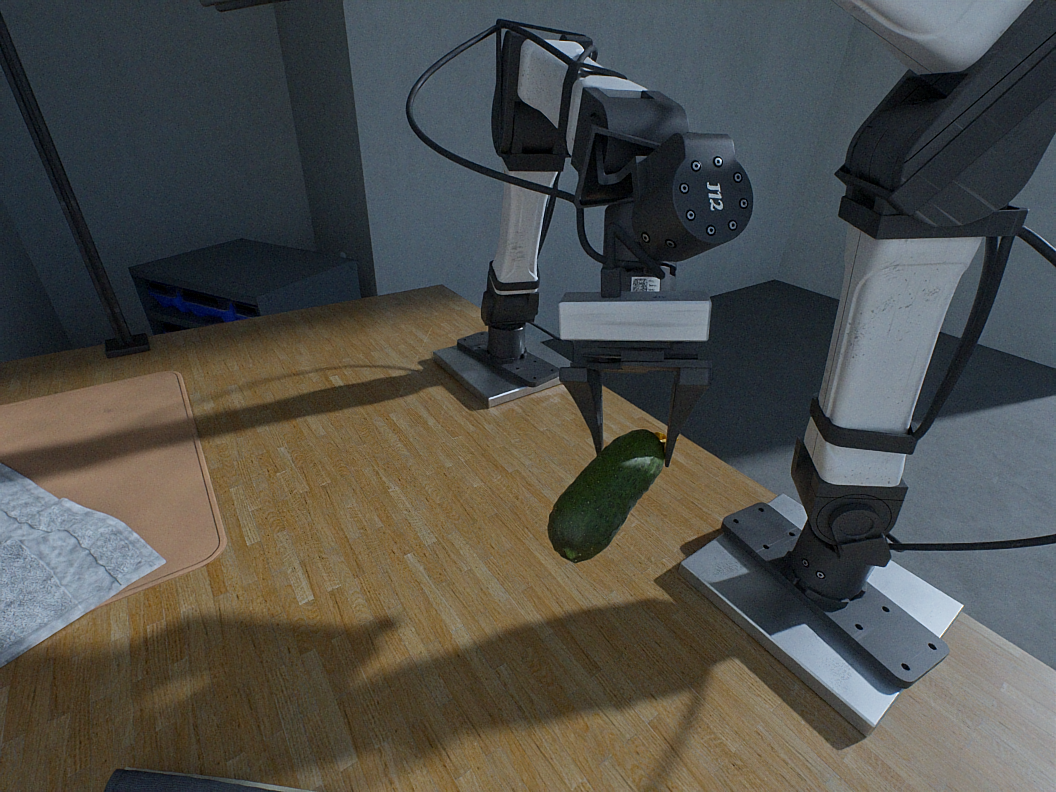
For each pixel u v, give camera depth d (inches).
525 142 22.82
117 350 33.36
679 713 15.72
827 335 125.51
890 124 11.92
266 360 34.02
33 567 18.93
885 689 15.95
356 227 86.52
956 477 79.20
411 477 24.57
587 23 86.80
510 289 28.99
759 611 18.18
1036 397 102.74
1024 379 109.46
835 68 131.72
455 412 29.62
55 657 16.36
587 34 87.71
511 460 26.03
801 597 18.54
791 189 145.13
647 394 96.97
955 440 88.07
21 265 81.14
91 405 28.47
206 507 22.18
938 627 17.94
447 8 73.39
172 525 21.22
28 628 16.91
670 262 14.65
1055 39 9.29
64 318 93.91
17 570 18.81
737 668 17.05
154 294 71.34
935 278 12.30
